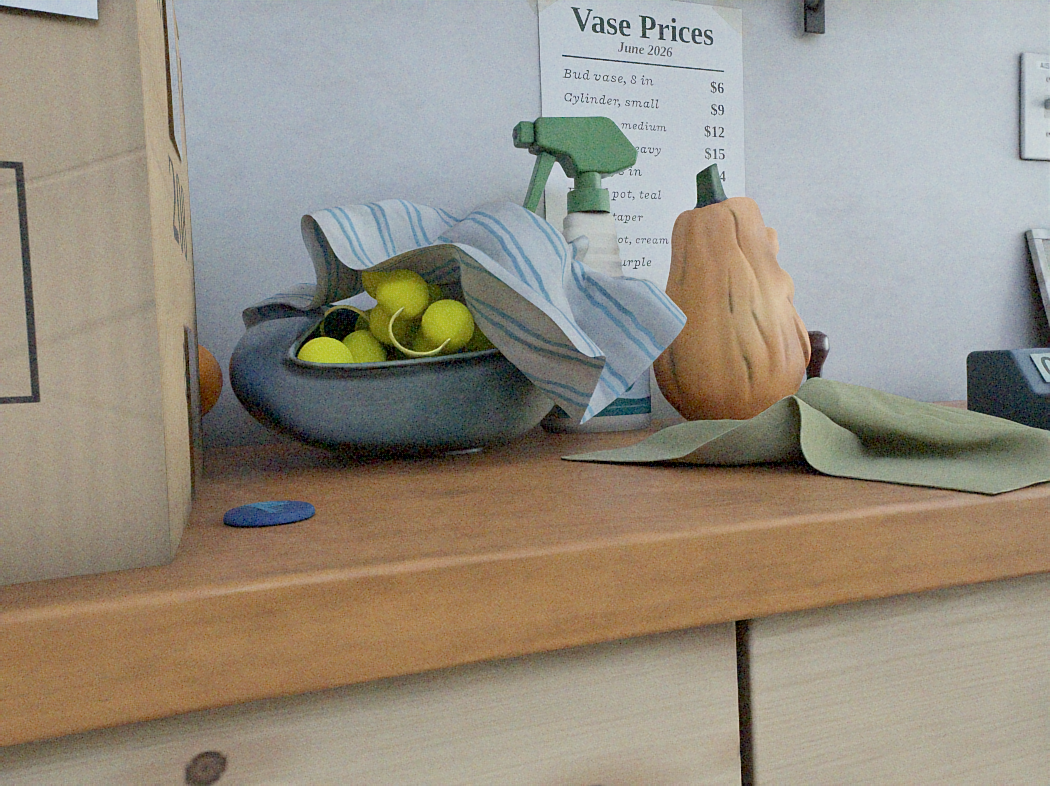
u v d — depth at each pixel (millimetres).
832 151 807
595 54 718
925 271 850
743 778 291
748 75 773
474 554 224
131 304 218
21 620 186
